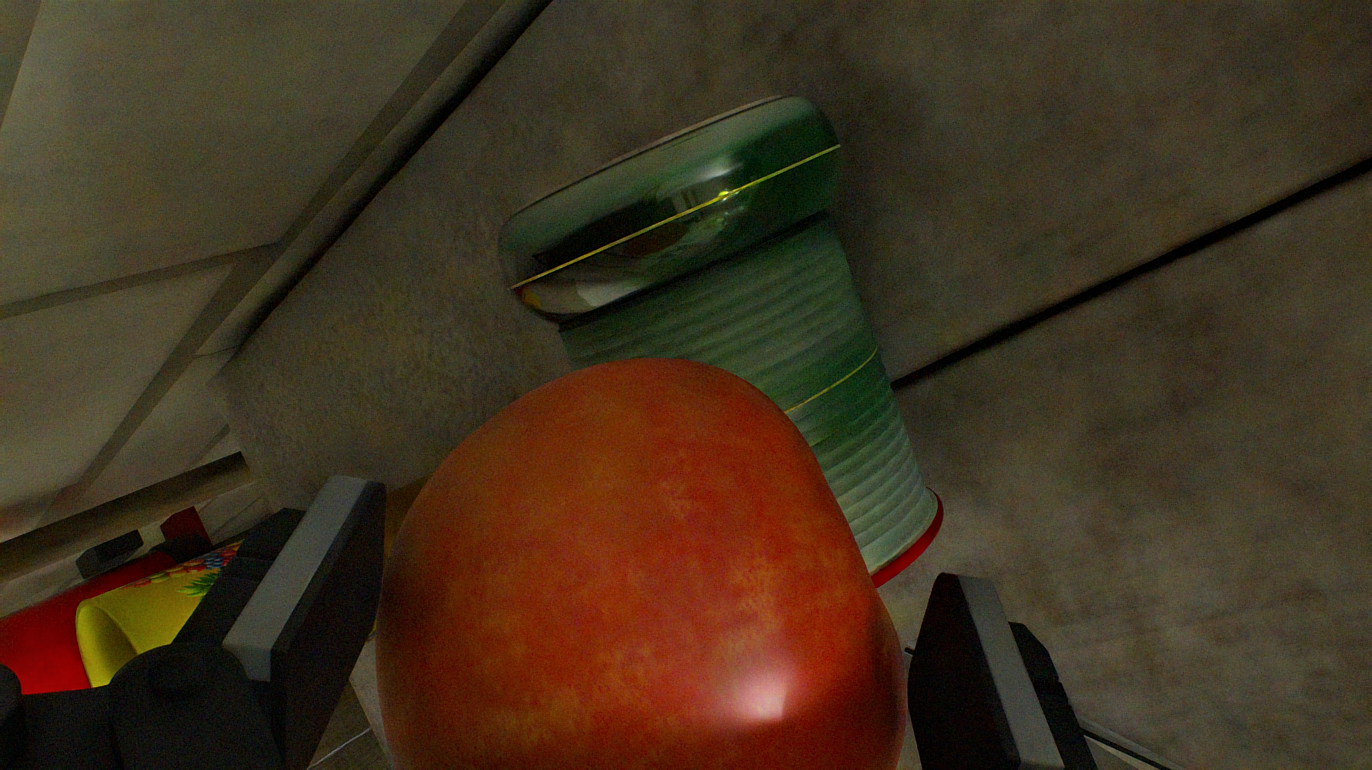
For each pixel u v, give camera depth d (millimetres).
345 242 471
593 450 140
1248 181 240
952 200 286
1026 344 286
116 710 98
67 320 439
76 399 546
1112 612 293
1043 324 283
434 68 395
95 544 751
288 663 112
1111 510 284
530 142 381
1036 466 294
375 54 350
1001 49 266
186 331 535
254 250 481
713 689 128
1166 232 255
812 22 297
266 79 329
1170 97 245
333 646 129
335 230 502
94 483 768
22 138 294
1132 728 300
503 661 129
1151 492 276
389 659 143
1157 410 269
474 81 419
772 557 135
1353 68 222
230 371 577
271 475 585
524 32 362
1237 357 253
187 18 279
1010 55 265
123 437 685
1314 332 241
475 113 395
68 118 295
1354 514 247
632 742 125
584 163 367
